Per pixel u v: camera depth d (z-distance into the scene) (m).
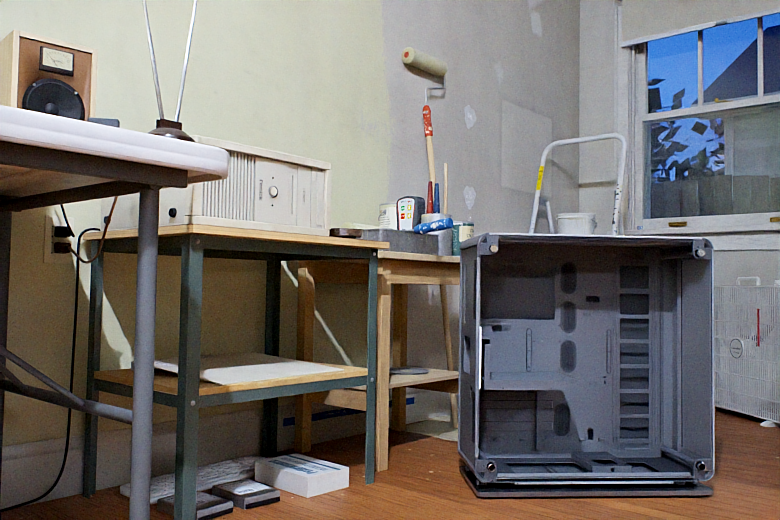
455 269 2.282
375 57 2.597
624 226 3.661
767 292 2.774
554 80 3.660
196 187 1.450
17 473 1.611
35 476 1.641
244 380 1.578
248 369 1.733
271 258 2.151
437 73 2.821
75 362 1.732
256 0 2.180
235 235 1.499
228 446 2.053
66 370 1.715
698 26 3.422
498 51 3.248
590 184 3.813
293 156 1.651
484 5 3.164
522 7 3.422
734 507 1.697
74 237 1.736
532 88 3.483
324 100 2.395
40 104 1.173
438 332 2.862
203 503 1.576
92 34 1.779
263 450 2.118
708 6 3.404
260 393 1.582
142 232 1.111
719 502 1.735
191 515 1.439
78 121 0.958
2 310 1.495
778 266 3.198
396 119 2.683
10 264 1.622
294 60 2.295
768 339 2.764
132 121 1.858
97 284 1.735
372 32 2.587
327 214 1.738
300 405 2.193
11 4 1.633
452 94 2.965
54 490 1.673
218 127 2.065
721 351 3.114
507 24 3.313
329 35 2.418
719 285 3.360
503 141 3.268
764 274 3.234
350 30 2.498
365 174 2.545
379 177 2.603
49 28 1.698
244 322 2.124
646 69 3.732
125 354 1.832
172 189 1.495
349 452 2.198
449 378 2.298
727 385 3.096
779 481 1.940
